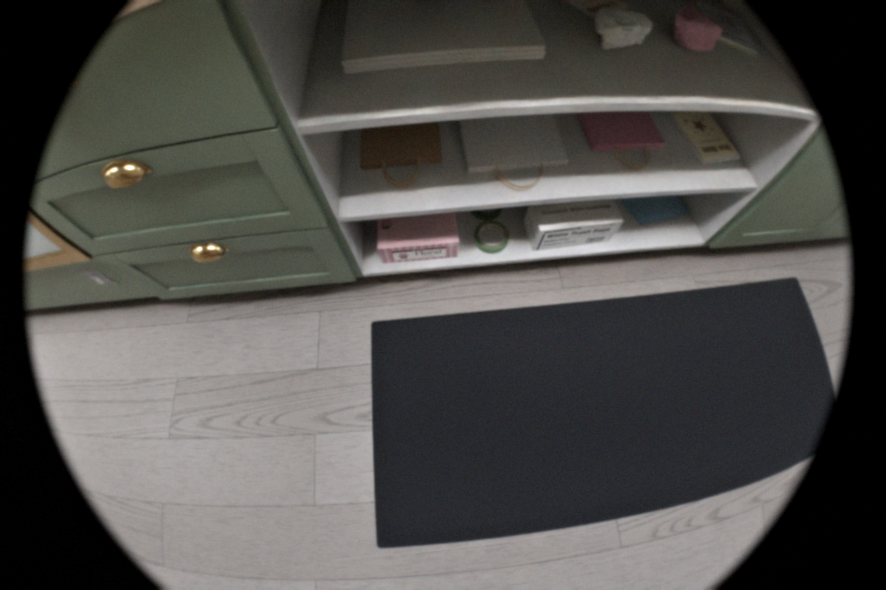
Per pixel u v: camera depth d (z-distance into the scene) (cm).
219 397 100.2
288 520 86.2
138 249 79.0
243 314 111.5
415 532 84.0
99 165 54.6
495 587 78.8
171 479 90.1
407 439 93.7
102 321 111.4
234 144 55.9
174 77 43.8
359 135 92.8
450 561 81.7
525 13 67.0
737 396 94.8
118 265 83.6
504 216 112.0
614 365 100.5
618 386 97.9
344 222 87.2
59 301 101.2
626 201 112.8
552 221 97.6
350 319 109.9
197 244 79.7
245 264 91.5
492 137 88.9
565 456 90.6
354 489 89.5
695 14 62.6
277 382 102.0
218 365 104.4
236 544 83.3
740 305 106.9
